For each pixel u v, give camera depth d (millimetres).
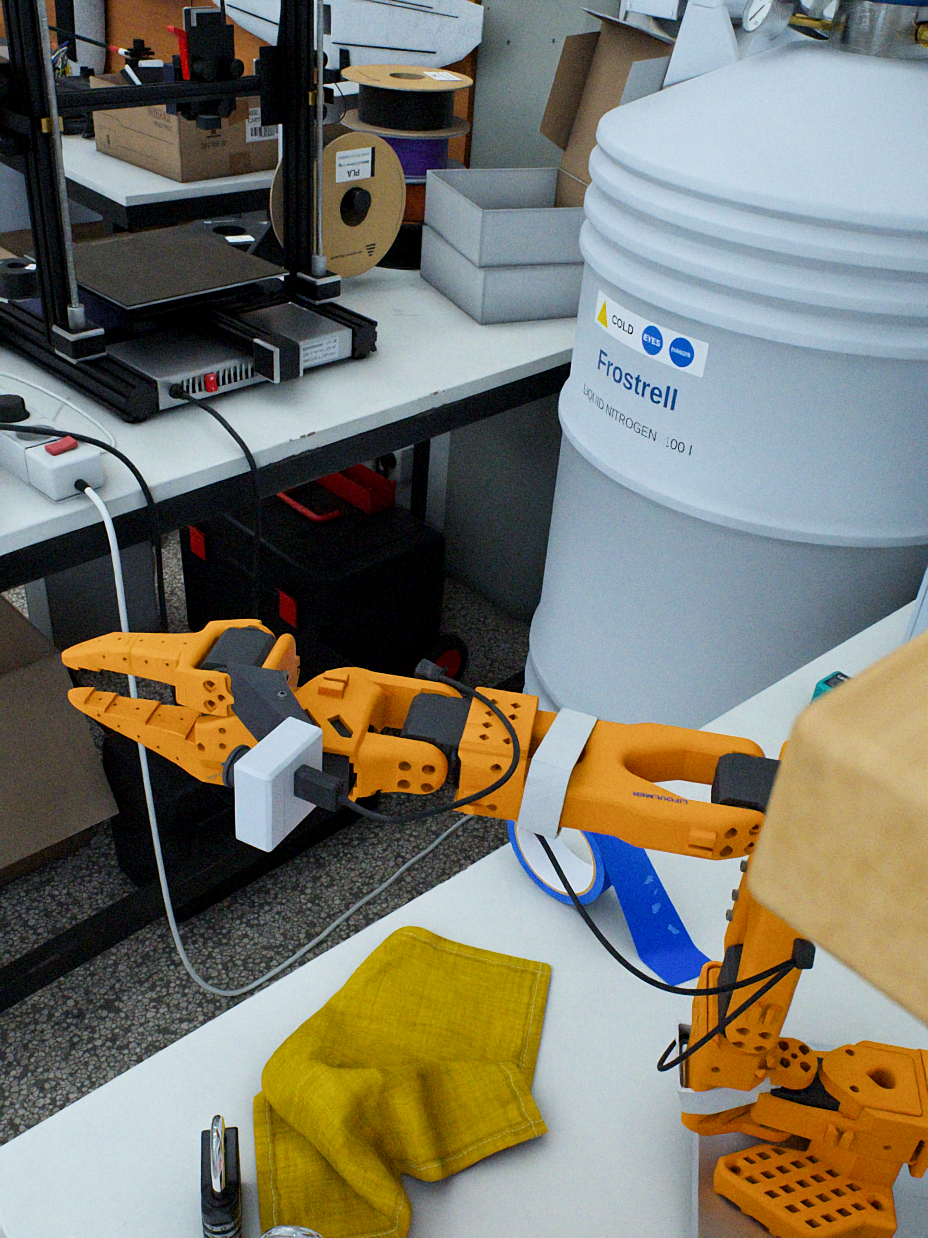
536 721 514
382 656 2051
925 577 958
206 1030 671
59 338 1322
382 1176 577
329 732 485
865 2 1133
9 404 1201
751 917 517
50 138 1232
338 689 501
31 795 1572
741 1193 585
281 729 436
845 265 1045
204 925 1689
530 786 479
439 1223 588
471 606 2437
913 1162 575
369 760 480
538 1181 610
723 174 1072
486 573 2429
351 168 1635
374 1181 574
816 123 1085
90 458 1161
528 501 2257
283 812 429
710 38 1277
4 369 1416
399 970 704
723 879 800
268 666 493
